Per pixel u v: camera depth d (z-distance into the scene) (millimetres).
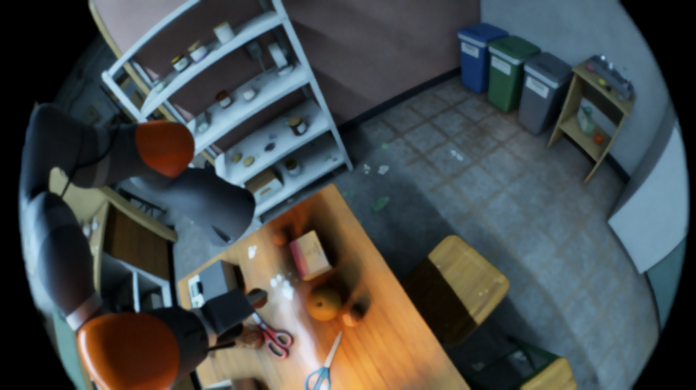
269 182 1762
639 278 842
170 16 627
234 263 721
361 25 1515
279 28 1288
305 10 1266
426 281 804
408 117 2137
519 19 1425
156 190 539
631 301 809
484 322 1195
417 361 471
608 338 792
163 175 491
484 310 697
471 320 695
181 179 612
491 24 1759
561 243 1256
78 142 222
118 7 530
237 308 333
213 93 1391
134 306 1268
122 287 1400
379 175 1891
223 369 547
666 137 403
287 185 1863
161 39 922
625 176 1195
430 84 2258
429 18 1664
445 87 2245
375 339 520
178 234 2172
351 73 1805
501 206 1512
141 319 200
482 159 1730
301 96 1760
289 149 1534
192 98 1329
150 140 414
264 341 573
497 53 1508
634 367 446
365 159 2006
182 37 1000
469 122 1942
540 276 1212
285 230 735
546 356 617
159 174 477
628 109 711
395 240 1599
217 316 295
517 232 1394
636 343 584
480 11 1747
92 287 194
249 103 1255
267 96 1234
